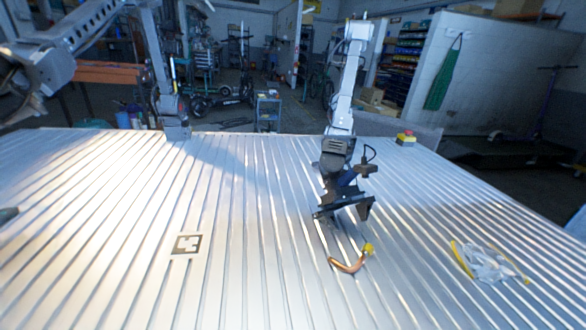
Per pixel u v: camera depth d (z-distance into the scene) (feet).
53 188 2.082
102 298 1.284
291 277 1.515
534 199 8.316
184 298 1.328
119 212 1.893
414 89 10.538
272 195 2.315
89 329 1.148
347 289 1.478
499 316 1.416
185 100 16.000
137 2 2.053
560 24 11.857
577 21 11.266
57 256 1.520
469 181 3.035
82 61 8.256
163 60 2.745
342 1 35.855
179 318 1.232
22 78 1.244
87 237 1.641
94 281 1.365
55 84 1.308
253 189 2.377
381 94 12.815
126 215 1.925
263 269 1.593
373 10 27.867
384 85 14.900
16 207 1.773
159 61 2.661
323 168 1.630
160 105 2.925
